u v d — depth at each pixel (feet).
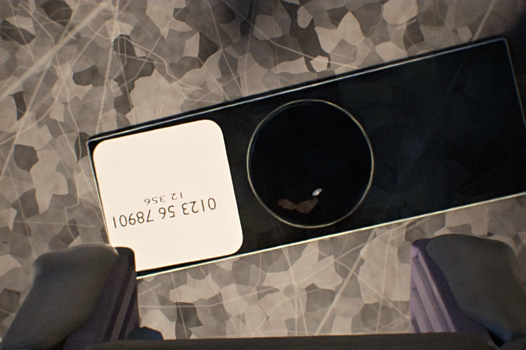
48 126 0.717
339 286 0.685
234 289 0.698
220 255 0.694
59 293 0.472
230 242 0.692
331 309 0.686
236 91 0.691
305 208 0.681
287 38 0.682
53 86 0.715
